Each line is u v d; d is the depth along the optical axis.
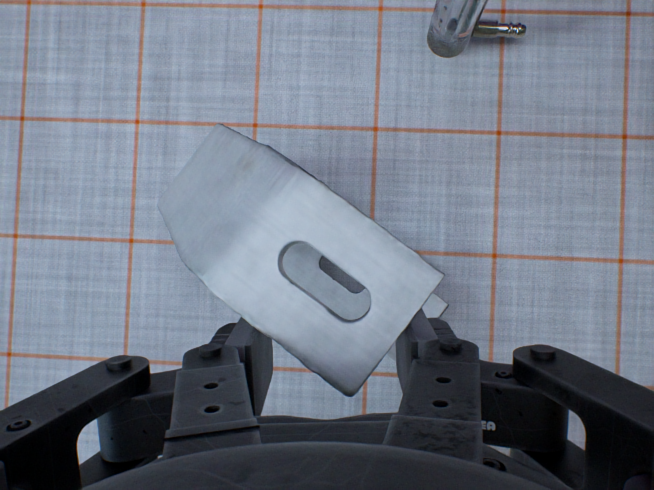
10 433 0.089
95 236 0.297
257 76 0.294
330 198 0.140
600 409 0.093
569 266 0.284
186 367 0.115
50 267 0.297
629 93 0.284
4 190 0.300
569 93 0.286
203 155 0.198
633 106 0.284
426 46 0.290
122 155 0.297
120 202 0.296
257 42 0.295
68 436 0.097
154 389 0.116
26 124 0.300
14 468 0.087
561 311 0.284
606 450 0.093
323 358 0.139
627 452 0.089
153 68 0.297
